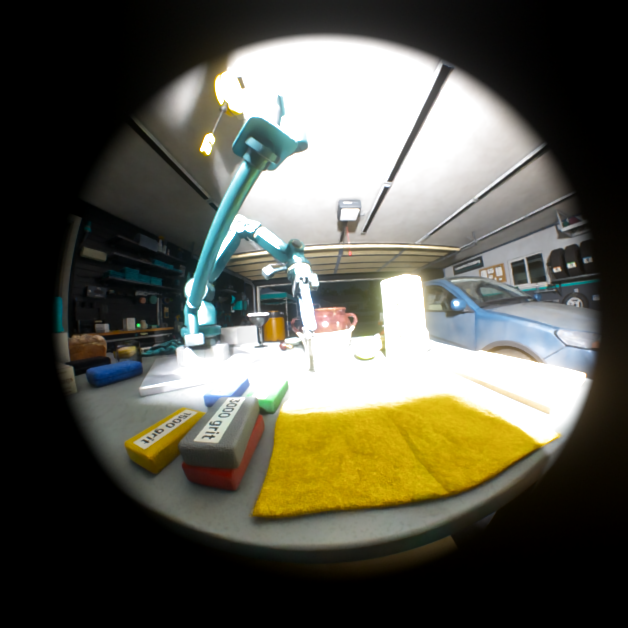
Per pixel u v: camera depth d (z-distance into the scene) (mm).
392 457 102
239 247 2947
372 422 155
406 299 333
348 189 1661
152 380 215
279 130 116
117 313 1255
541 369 141
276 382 247
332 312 468
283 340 6373
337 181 1524
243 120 723
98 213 865
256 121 101
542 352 591
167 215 1502
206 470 73
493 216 1841
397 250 3169
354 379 282
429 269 5437
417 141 944
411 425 137
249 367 350
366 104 683
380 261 3888
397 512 58
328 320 454
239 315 4848
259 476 92
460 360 272
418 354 339
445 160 1083
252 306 5279
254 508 59
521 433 75
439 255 3391
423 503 59
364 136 961
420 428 130
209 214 1755
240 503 65
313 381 287
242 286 5155
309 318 339
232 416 118
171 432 101
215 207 1614
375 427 145
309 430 150
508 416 101
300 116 160
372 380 270
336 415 175
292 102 657
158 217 1471
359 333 6994
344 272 4872
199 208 1584
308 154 1143
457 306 1289
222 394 196
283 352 561
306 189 1626
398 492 69
